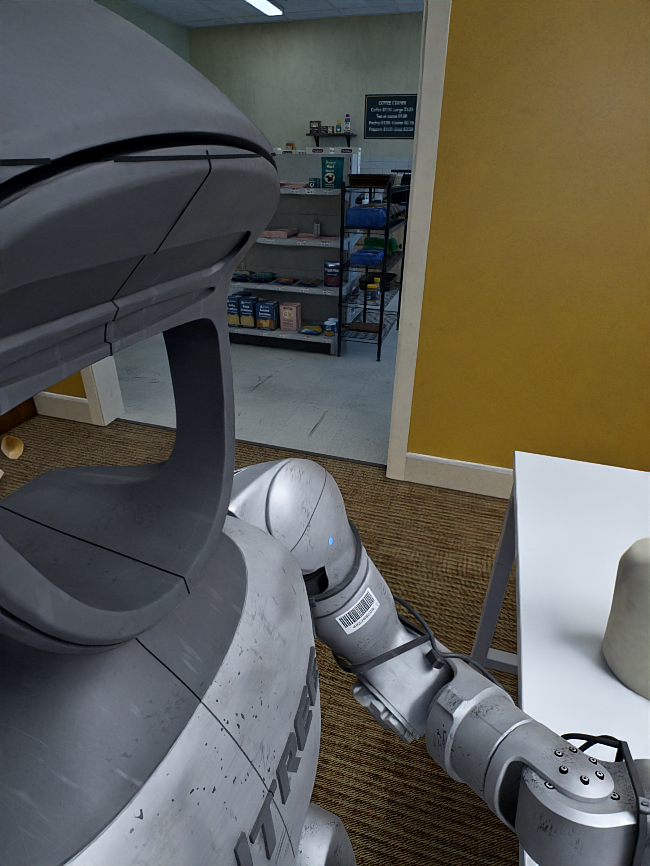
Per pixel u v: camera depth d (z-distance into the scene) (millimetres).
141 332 112
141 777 144
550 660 553
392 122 5328
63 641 103
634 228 1553
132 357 3628
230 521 248
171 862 142
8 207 54
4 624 91
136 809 140
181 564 139
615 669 525
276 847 190
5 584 85
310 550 280
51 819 128
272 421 2751
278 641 213
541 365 1843
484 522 1992
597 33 1359
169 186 72
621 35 1344
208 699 171
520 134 1531
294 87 5460
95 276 82
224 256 131
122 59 68
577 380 1828
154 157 67
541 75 1445
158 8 4751
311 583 315
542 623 599
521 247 1681
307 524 281
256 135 94
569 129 1486
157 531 148
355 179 3137
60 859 124
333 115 5476
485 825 1055
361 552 319
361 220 3251
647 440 1849
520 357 1853
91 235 67
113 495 158
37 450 2442
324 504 297
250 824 173
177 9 4792
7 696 137
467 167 1619
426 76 1522
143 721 151
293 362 3569
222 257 130
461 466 2130
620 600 486
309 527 282
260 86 5557
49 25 63
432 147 1609
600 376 1796
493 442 2046
